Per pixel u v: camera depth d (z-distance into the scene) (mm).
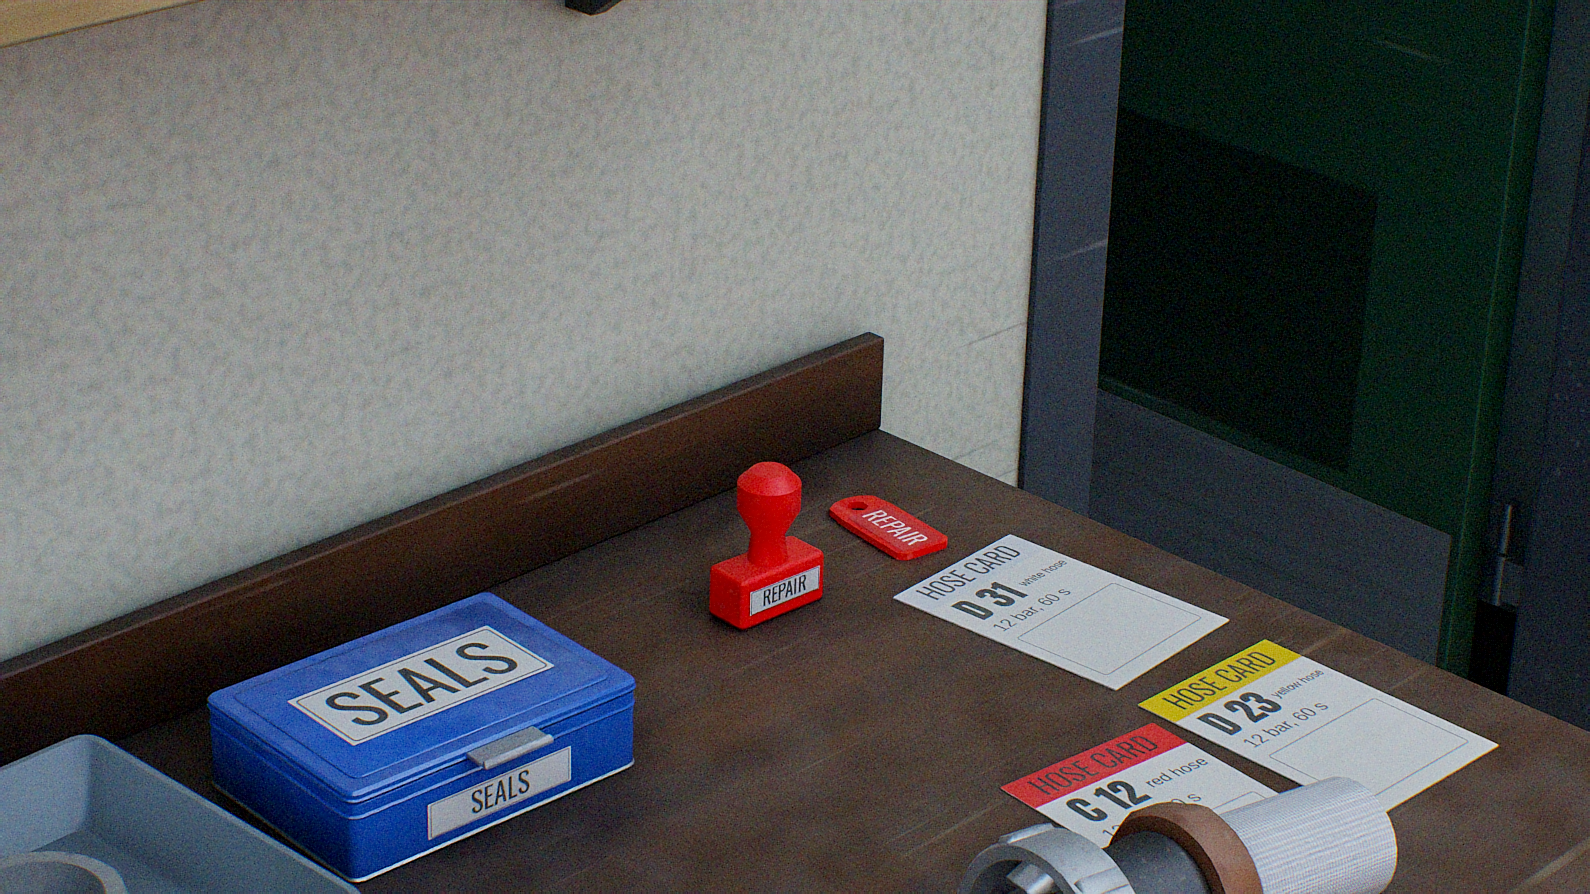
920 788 1583
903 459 1923
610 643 1708
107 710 1591
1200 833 1397
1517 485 3352
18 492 1540
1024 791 1581
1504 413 3337
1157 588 1781
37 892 1462
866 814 1560
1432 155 3067
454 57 1651
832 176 1892
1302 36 3142
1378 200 3129
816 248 1903
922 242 1972
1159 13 3268
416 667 1576
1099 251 2097
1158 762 1609
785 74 1835
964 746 1621
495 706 1544
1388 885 1515
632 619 1733
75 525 1571
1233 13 3197
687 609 1744
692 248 1825
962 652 1709
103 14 1220
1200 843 1394
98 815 1521
